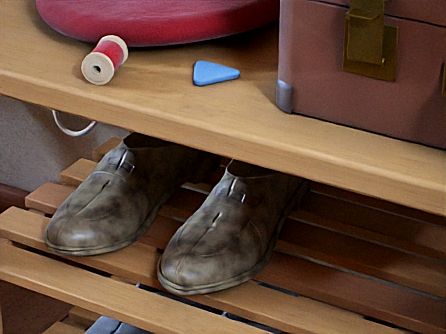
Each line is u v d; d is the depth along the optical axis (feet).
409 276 4.114
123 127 3.574
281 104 3.476
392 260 4.196
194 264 3.980
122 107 3.545
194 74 3.658
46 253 5.793
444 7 3.116
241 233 4.108
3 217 4.436
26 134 5.666
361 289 4.049
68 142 5.556
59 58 3.798
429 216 4.466
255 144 3.362
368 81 3.306
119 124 3.575
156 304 3.978
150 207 4.395
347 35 3.275
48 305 5.438
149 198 4.378
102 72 3.614
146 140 4.644
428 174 3.180
